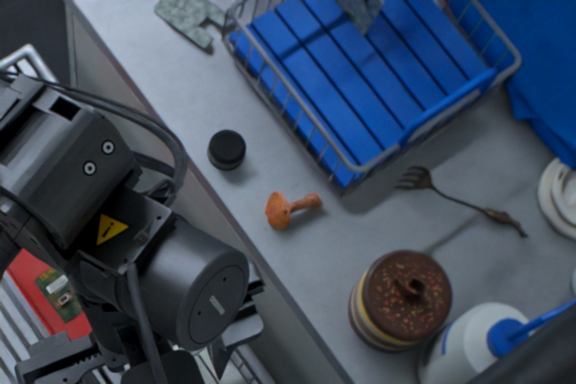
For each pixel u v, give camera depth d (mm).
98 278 660
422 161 1157
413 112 1136
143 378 690
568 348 175
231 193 1153
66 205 607
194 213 1284
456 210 1146
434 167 1156
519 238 1140
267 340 1331
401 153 1159
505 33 1161
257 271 764
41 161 604
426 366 1079
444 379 1040
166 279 628
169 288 626
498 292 1129
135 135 1311
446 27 1154
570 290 1128
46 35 2146
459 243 1140
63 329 1287
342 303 1129
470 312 992
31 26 2150
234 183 1155
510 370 178
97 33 1190
